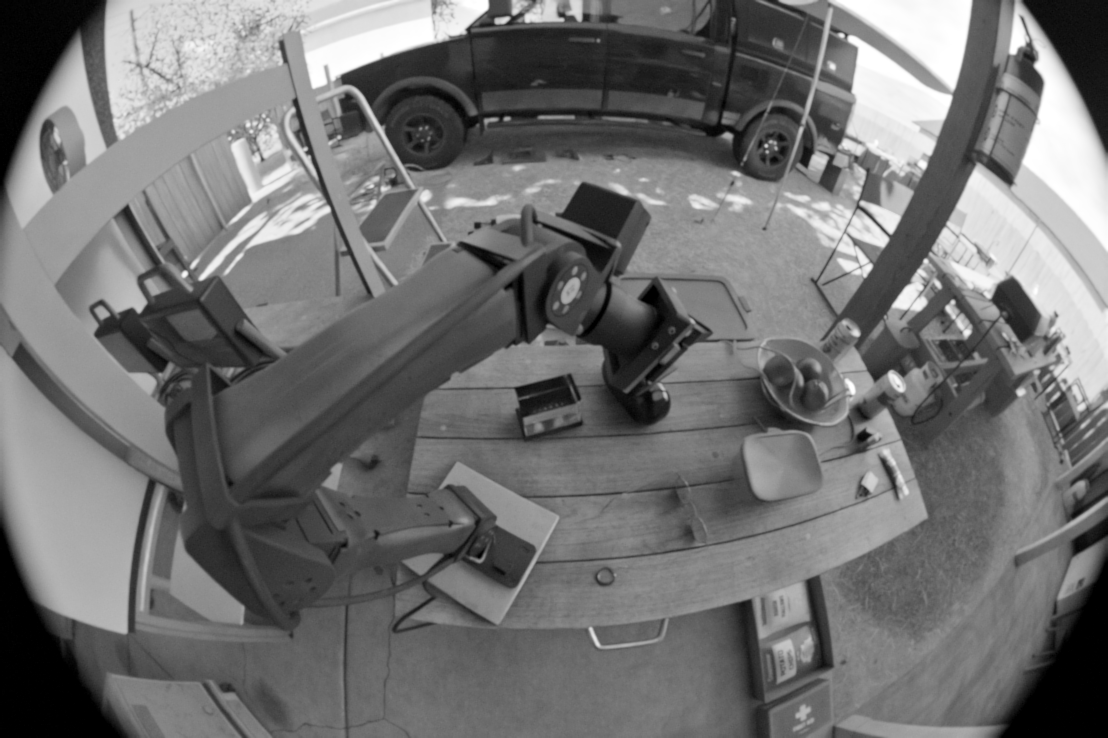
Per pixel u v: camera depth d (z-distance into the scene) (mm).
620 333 290
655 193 2551
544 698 662
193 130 122
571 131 3784
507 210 2308
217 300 241
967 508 806
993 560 545
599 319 282
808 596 778
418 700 621
